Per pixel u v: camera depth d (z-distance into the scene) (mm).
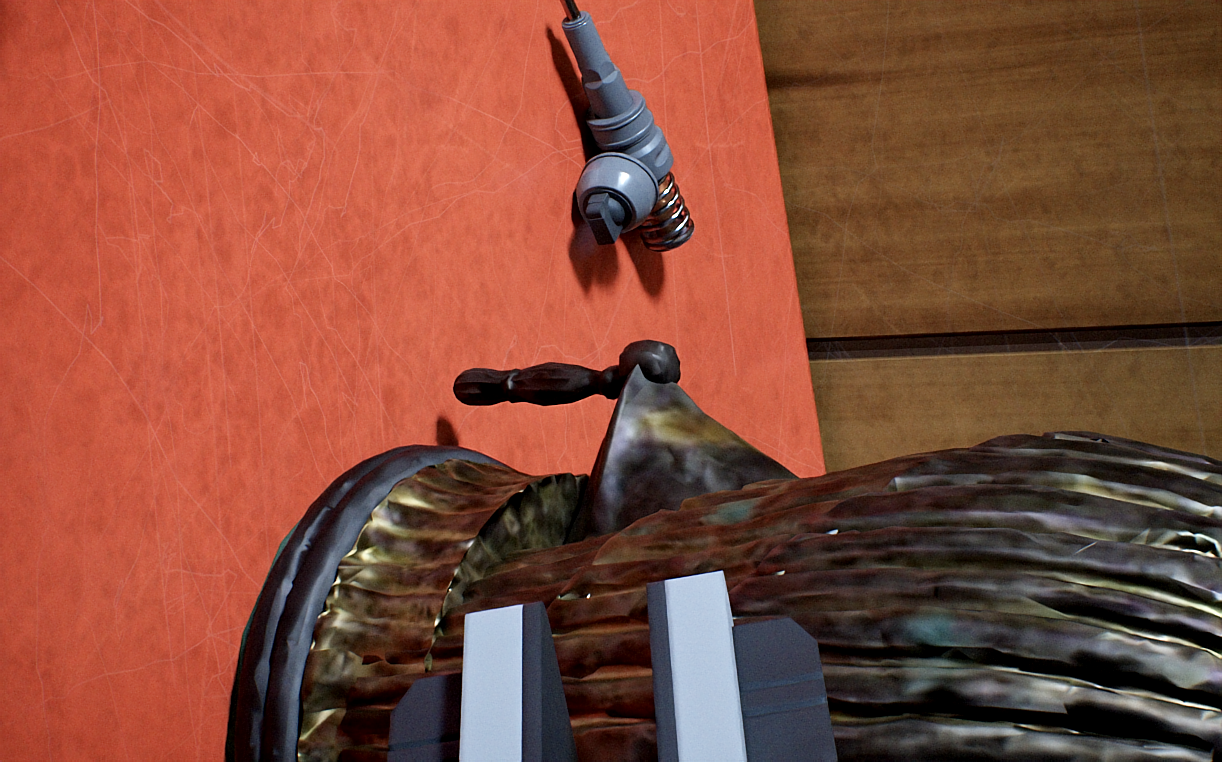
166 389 449
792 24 602
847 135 602
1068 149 582
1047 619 403
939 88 591
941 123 592
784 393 603
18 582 422
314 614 456
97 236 438
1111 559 406
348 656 453
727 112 588
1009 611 406
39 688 425
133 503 442
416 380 501
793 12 601
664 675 267
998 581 407
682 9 575
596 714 426
